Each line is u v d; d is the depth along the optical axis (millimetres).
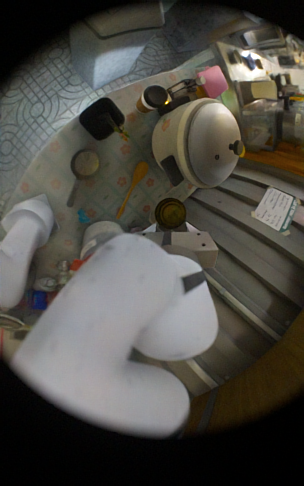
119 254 55
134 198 409
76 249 350
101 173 302
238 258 337
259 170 510
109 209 371
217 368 165
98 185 313
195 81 184
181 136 210
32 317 327
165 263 67
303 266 217
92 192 311
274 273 253
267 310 217
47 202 227
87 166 265
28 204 168
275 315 195
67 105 438
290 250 258
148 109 225
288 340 104
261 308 229
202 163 246
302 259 220
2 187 337
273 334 149
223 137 220
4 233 143
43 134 441
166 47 426
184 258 114
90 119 171
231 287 297
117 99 209
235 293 281
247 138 552
